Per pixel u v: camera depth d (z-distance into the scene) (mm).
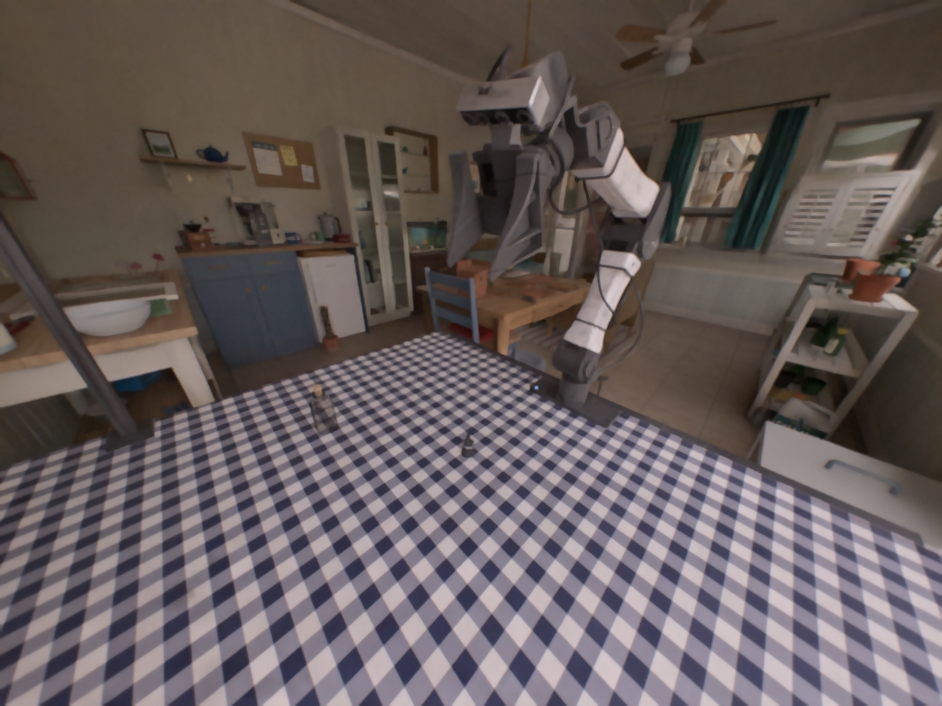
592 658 285
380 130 2946
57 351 678
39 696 257
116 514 409
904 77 2216
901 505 871
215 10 1983
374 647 289
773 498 451
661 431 586
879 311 1410
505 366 822
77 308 770
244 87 2191
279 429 571
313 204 2741
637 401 2009
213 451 517
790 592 338
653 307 3901
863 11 2189
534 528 401
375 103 2838
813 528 409
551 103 318
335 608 317
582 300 2033
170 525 396
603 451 534
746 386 2214
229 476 470
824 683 273
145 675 269
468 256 4070
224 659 280
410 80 2996
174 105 1988
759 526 410
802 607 325
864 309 1440
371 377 755
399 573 349
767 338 3101
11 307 951
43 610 311
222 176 2259
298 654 284
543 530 399
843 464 962
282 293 2340
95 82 1754
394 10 2276
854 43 2319
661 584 343
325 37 2425
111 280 1320
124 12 1748
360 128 2816
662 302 3810
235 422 587
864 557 375
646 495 452
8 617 305
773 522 416
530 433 574
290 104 2404
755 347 2881
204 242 1957
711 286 3404
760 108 2754
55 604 316
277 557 362
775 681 273
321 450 524
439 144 3445
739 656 288
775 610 323
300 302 2447
